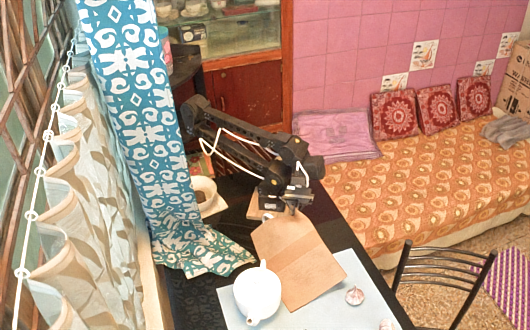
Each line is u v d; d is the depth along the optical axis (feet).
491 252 3.658
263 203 4.588
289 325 3.526
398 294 6.433
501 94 8.960
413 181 6.944
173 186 3.462
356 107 7.781
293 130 7.449
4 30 1.893
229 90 6.537
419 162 7.368
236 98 6.679
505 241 7.183
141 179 3.327
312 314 3.609
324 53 6.762
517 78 8.339
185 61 5.595
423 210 6.360
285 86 6.846
